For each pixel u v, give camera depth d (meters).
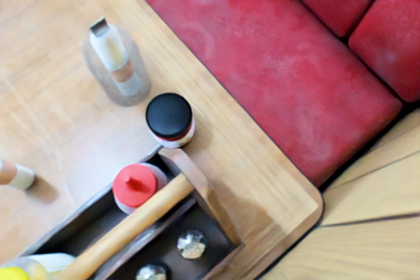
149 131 0.599
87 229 0.551
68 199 0.570
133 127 0.601
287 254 0.555
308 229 0.561
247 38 0.977
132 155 0.589
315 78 0.945
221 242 0.547
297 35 0.978
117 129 0.600
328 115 0.922
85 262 0.318
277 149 0.592
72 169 0.582
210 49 0.968
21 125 0.601
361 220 0.402
